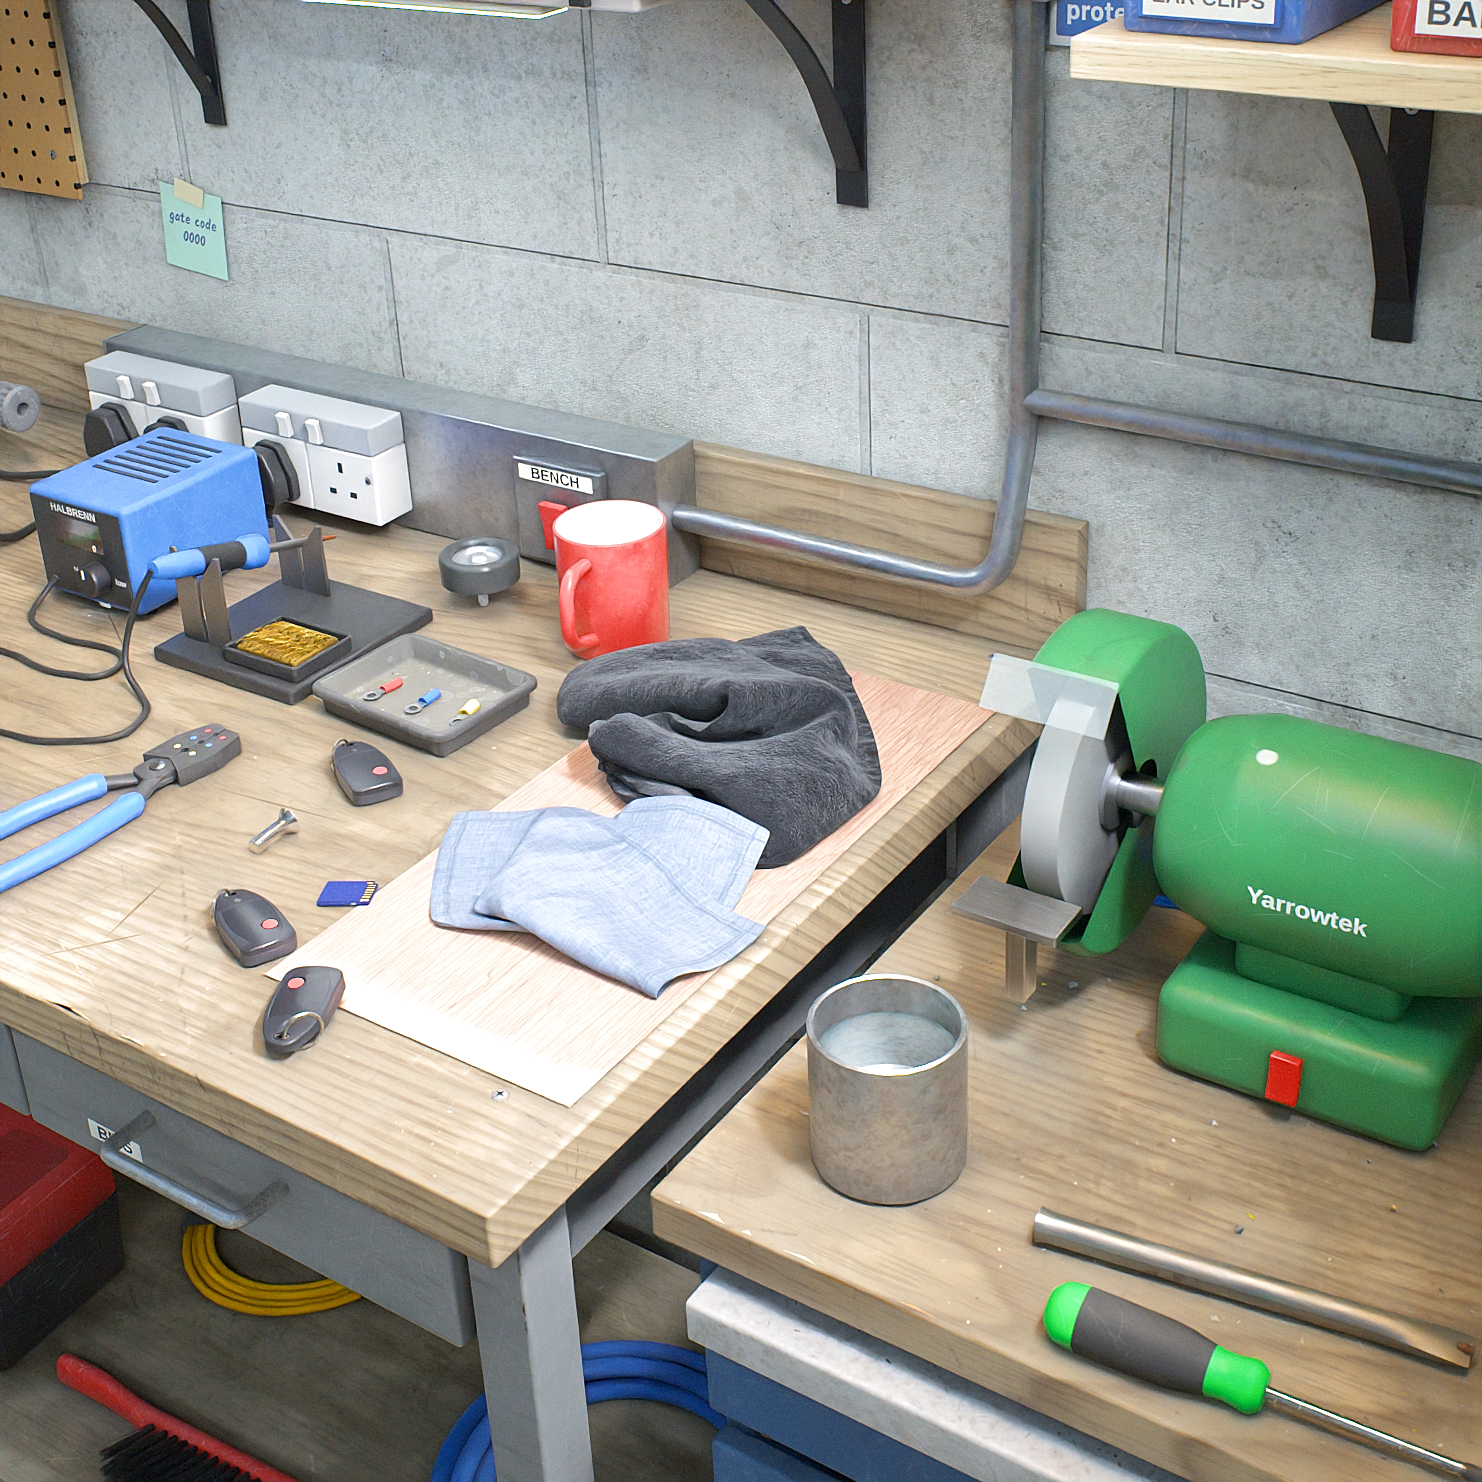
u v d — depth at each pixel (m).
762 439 1.539
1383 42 1.010
